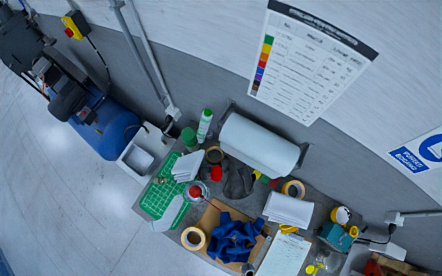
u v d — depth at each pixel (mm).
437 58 120
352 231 718
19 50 1175
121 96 1612
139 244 1418
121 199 1584
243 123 523
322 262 602
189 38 427
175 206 795
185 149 912
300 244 714
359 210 732
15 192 1499
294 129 521
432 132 198
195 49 456
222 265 690
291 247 711
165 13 381
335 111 358
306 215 691
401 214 478
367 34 184
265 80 414
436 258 552
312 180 767
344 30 204
